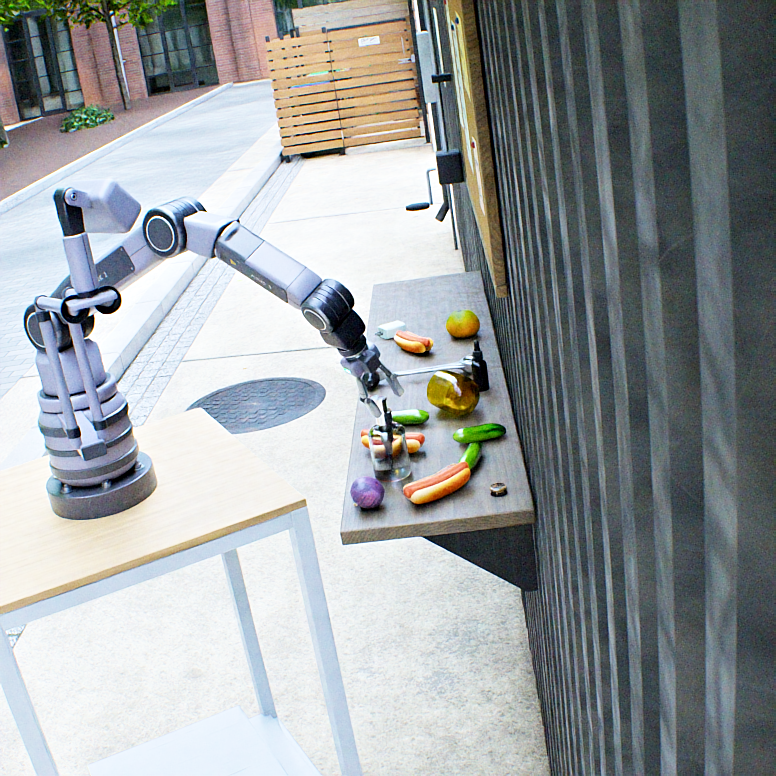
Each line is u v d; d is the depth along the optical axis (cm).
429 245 751.9
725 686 40.8
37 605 161.8
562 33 64.3
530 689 273.8
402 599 324.5
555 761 205.5
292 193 1044.1
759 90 30.2
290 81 1212.5
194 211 156.7
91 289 130.6
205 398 519.2
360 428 209.2
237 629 321.1
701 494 47.3
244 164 1302.6
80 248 128.5
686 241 43.1
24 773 266.2
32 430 475.7
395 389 162.7
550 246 91.7
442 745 257.9
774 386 33.6
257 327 622.2
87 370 161.1
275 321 628.4
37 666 314.8
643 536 61.2
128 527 178.5
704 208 35.3
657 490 51.9
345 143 1238.9
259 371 546.8
